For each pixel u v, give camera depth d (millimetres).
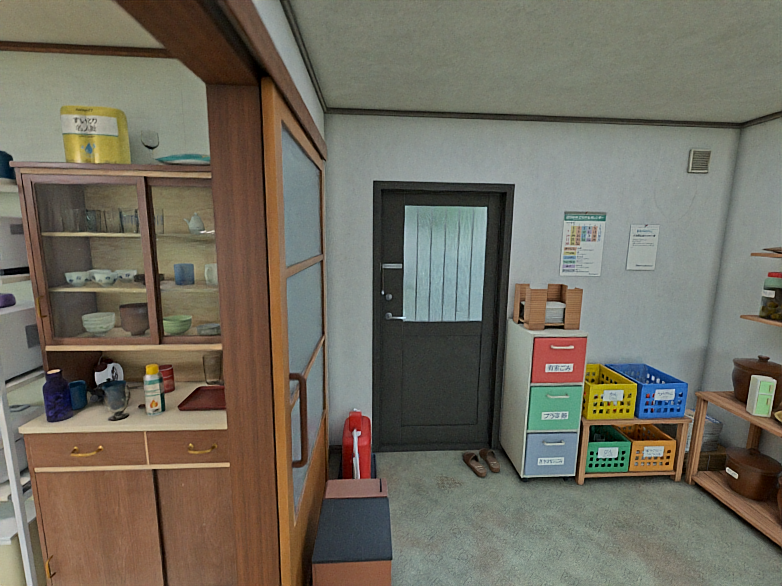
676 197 2519
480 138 2371
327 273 2443
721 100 2055
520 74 1762
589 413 2288
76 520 1447
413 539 1908
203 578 1546
